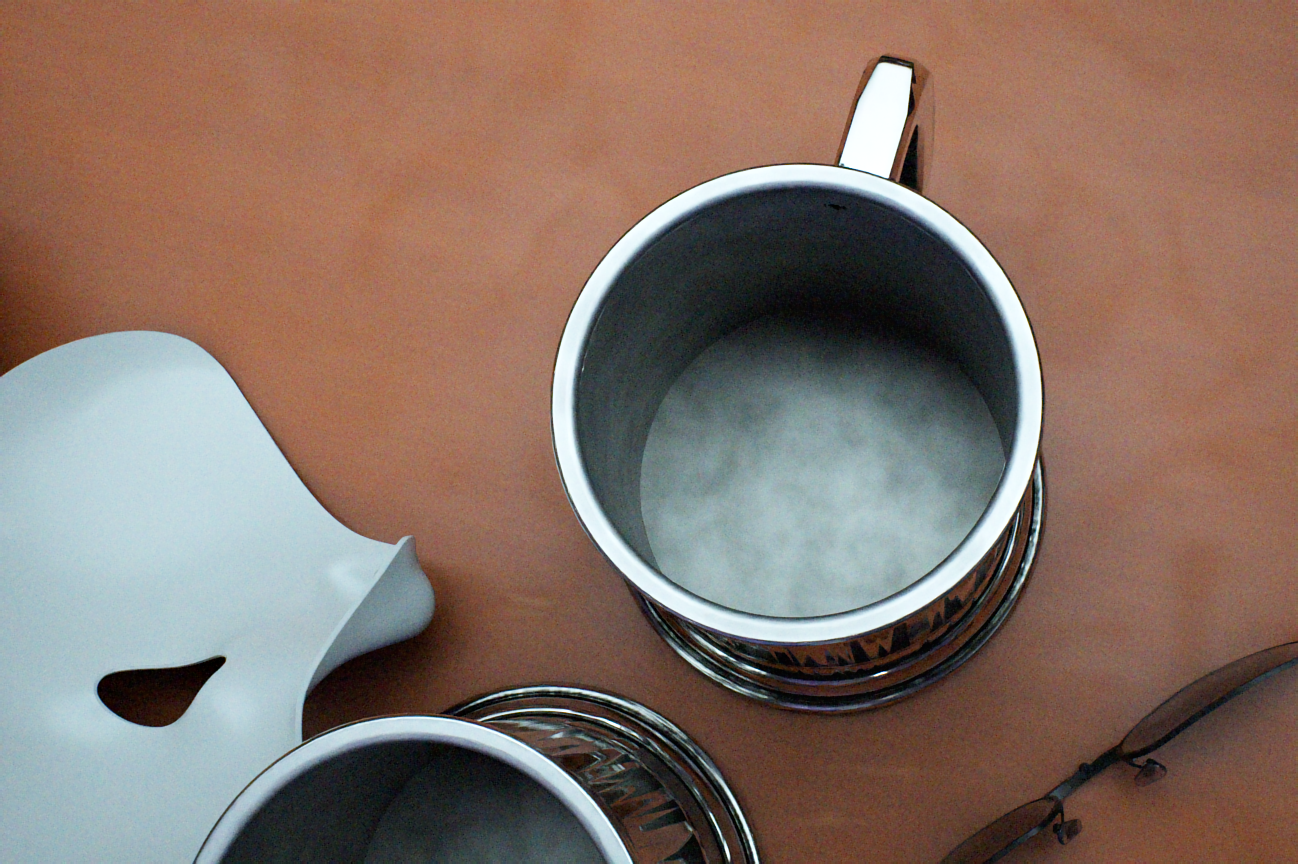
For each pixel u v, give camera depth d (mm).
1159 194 420
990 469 397
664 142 444
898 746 400
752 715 407
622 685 414
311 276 452
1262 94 422
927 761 399
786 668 383
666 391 411
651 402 400
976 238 302
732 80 445
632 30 453
